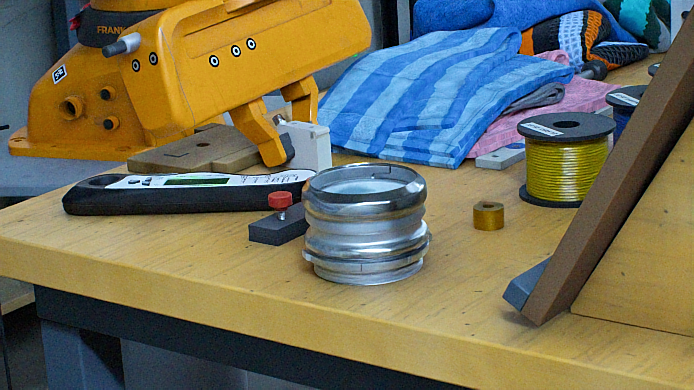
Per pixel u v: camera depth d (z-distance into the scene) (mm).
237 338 911
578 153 946
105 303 973
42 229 975
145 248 928
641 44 1310
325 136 1051
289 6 1078
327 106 1124
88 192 991
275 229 915
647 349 742
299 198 979
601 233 744
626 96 1022
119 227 969
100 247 935
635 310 766
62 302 998
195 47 1013
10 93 3550
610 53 1276
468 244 900
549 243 893
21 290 2880
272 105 1737
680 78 684
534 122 975
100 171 1525
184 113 991
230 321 864
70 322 999
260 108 1047
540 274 780
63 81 1583
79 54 1584
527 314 767
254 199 978
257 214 977
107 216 992
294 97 1085
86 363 1007
